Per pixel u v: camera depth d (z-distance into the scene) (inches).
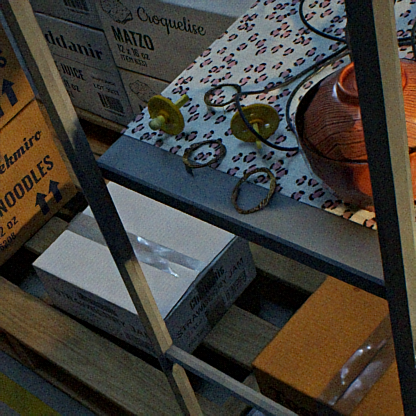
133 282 44.05
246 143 37.59
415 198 32.73
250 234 35.05
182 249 66.57
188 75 41.70
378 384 46.76
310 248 33.08
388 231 26.68
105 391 67.61
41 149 77.44
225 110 39.32
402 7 39.51
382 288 31.29
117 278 67.02
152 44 71.88
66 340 72.02
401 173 25.03
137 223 69.87
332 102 30.58
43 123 76.48
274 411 43.46
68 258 70.08
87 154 38.52
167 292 64.52
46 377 77.06
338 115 30.27
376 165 24.91
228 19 63.59
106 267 68.09
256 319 66.95
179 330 64.79
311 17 41.24
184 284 64.40
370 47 22.11
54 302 74.02
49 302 76.23
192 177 37.51
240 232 35.48
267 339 65.52
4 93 72.52
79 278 68.37
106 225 41.29
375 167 25.00
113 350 69.76
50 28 82.90
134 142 40.15
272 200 35.18
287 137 36.98
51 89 35.97
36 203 79.48
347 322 49.65
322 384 47.91
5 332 75.54
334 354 48.73
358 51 22.39
